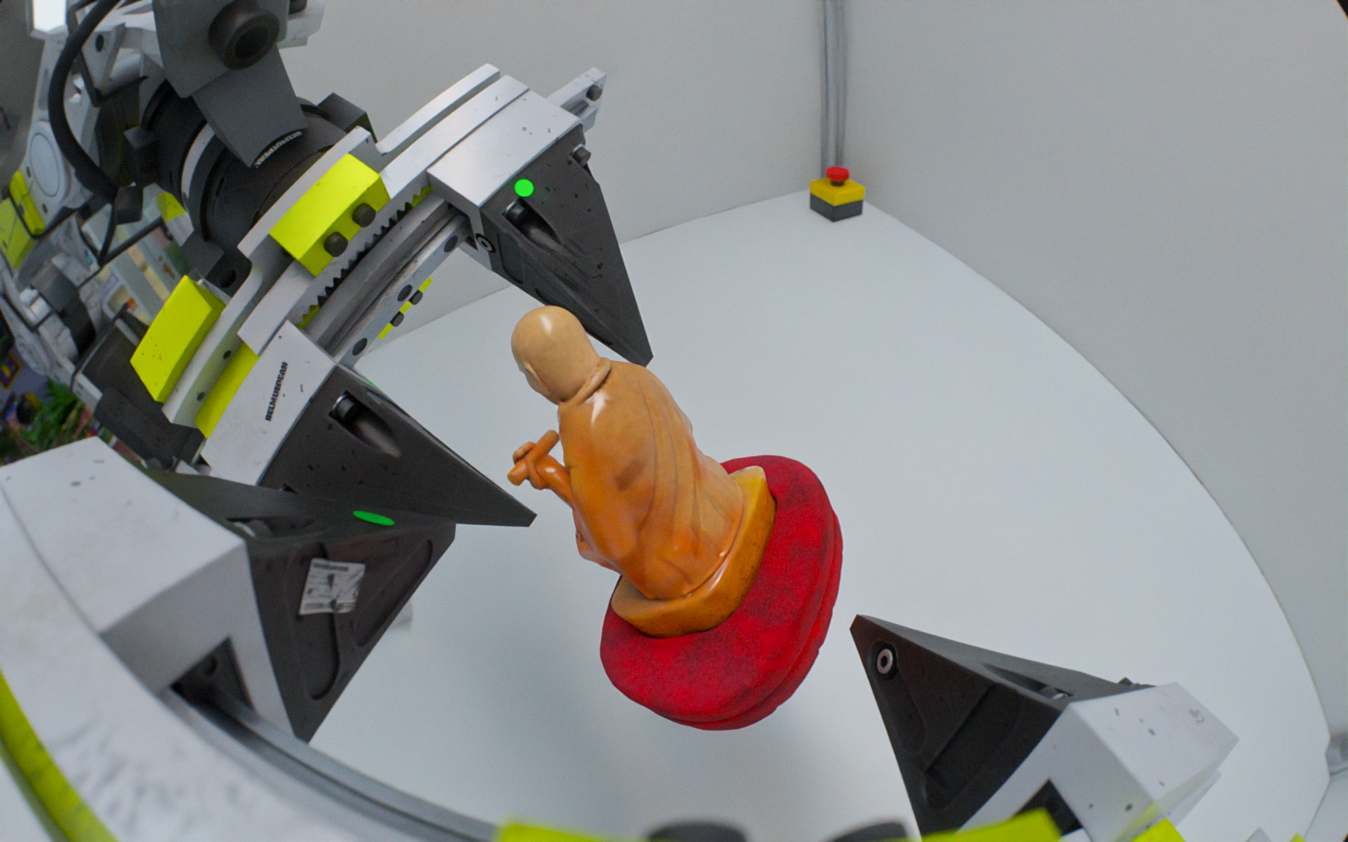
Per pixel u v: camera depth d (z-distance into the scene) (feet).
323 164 0.264
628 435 0.367
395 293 0.354
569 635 1.123
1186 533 0.868
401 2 1.097
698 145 2.111
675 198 2.299
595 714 0.982
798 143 2.280
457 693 1.043
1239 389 0.715
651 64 1.712
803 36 1.784
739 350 1.695
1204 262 0.727
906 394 1.443
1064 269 1.342
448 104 0.335
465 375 1.877
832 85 1.959
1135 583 0.855
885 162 2.042
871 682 0.280
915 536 1.135
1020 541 1.048
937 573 1.057
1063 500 1.084
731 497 0.468
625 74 1.712
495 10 1.290
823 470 1.320
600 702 1.001
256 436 0.262
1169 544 0.875
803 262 2.012
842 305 1.778
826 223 2.228
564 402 0.375
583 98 0.424
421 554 0.270
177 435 0.746
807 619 0.398
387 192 0.299
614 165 2.040
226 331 0.260
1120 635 0.788
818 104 2.121
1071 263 1.296
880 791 0.754
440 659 1.110
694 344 1.754
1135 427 1.158
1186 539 0.857
